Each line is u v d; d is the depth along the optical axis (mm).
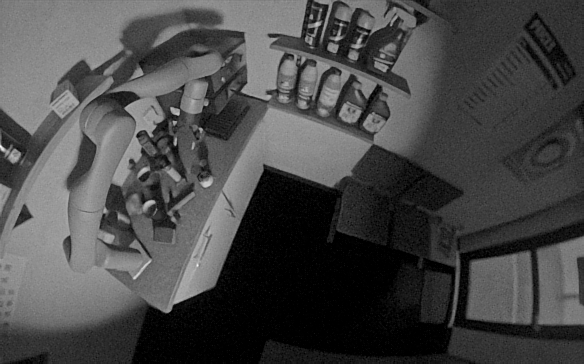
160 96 653
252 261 1460
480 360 715
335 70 654
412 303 1430
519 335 521
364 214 1288
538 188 608
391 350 1210
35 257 249
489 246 1273
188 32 676
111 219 556
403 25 385
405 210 1354
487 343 759
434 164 995
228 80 638
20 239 194
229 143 856
